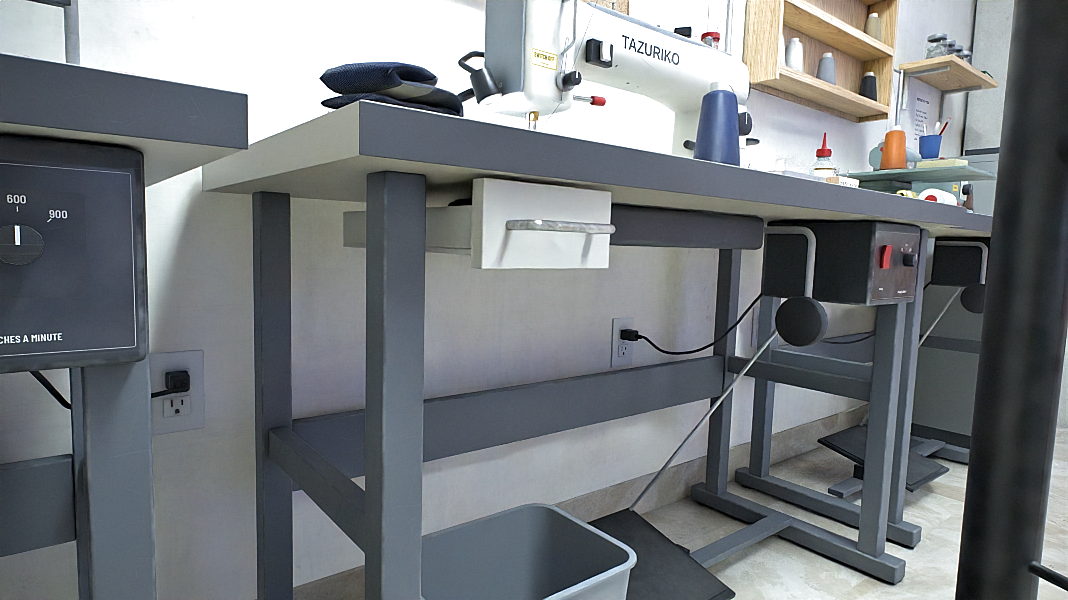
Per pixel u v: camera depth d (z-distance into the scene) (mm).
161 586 875
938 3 2397
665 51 906
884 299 1071
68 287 388
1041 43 247
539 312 1269
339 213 987
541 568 852
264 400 831
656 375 1355
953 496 1697
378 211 521
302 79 932
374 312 535
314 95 945
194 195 856
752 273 1753
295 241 948
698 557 1196
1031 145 251
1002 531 264
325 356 994
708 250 1612
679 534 1422
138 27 798
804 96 1790
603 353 1399
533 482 1302
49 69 345
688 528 1453
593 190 584
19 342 375
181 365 861
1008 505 262
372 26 992
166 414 853
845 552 1294
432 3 1054
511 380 1239
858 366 1465
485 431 1075
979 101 2618
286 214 826
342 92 475
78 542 715
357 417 923
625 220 809
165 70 821
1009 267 259
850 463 1936
